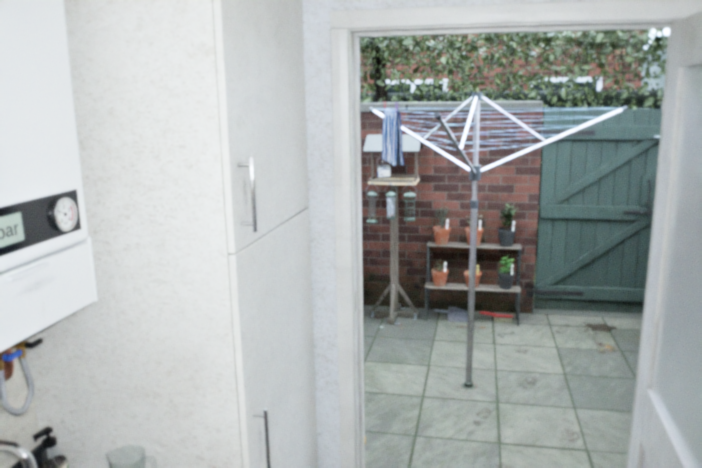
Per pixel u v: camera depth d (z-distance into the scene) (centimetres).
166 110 125.3
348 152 180.2
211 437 141.6
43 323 111.4
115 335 140.6
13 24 101.3
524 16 161.7
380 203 521.3
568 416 347.8
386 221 523.8
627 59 604.0
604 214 486.0
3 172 100.6
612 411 352.0
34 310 109.0
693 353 134.0
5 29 99.6
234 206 128.6
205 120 124.0
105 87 126.9
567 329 478.9
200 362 137.5
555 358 426.0
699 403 128.3
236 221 129.9
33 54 106.4
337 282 190.0
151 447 146.0
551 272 507.4
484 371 408.3
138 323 138.5
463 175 501.6
